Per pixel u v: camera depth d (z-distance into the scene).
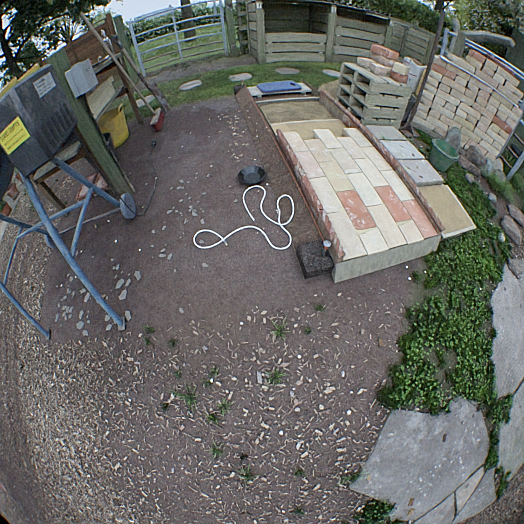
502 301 0.817
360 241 0.898
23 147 0.283
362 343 0.807
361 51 2.373
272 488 0.547
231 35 2.434
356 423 0.663
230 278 0.951
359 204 0.991
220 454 0.620
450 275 0.919
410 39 2.358
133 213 1.107
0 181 0.317
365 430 0.648
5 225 1.266
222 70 2.354
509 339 0.710
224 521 0.453
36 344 0.774
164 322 0.864
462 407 0.611
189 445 0.631
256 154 1.333
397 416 0.649
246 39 2.860
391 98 1.230
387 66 1.165
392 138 1.341
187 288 0.933
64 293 0.920
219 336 0.841
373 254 0.883
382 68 1.124
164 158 1.374
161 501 0.479
